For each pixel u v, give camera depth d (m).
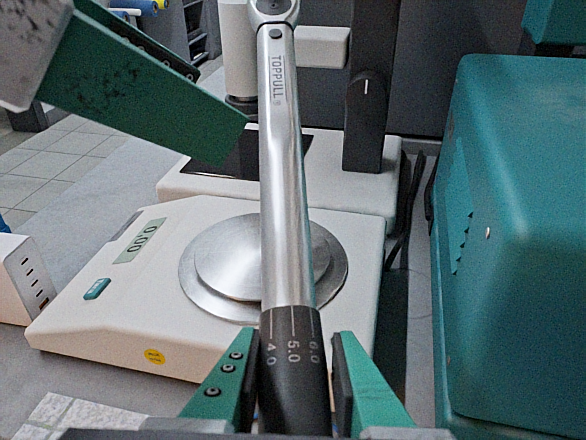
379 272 0.390
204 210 0.469
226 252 0.390
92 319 0.351
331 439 0.061
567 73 0.387
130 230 0.478
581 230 0.201
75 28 0.085
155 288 0.372
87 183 0.638
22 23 0.077
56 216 0.569
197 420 0.080
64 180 2.430
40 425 0.335
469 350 0.257
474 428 0.288
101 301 0.370
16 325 0.419
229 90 0.554
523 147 0.268
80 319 0.357
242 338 0.120
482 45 0.645
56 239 0.529
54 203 0.595
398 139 0.657
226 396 0.092
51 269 0.485
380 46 0.481
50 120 3.040
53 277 0.474
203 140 0.114
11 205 2.227
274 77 0.171
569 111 0.314
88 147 2.770
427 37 0.656
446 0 0.624
